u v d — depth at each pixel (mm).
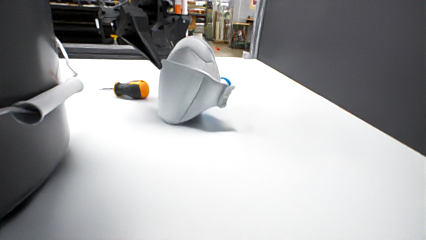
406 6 273
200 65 272
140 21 264
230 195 184
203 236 149
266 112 354
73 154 224
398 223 168
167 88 294
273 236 152
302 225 161
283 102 402
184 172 208
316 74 459
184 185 192
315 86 464
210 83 268
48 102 135
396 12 286
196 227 155
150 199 176
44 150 160
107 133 266
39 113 130
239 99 404
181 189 187
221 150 246
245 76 567
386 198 191
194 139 264
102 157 222
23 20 123
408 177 220
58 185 184
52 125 167
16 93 126
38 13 138
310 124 322
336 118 348
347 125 326
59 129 180
